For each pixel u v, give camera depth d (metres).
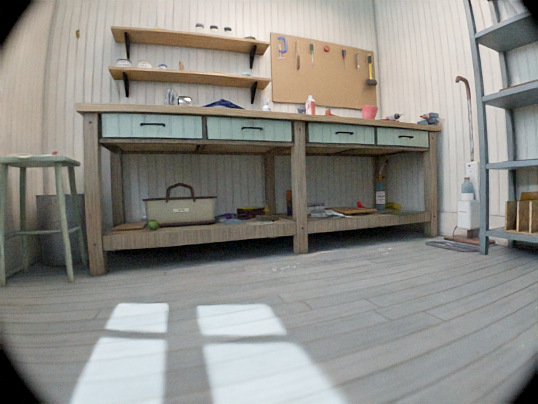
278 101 2.313
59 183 1.180
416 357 0.602
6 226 1.281
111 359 0.615
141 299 1.008
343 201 2.575
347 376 0.555
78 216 1.413
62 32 1.752
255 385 0.539
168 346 0.688
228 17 2.173
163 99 2.023
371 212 2.000
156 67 1.998
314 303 0.949
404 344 0.660
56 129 1.775
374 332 0.733
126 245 1.348
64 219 1.185
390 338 0.695
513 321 0.697
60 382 0.503
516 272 1.102
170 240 1.421
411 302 0.911
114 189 1.821
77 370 0.556
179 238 1.437
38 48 1.577
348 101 2.550
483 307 0.815
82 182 1.846
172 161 2.056
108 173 1.905
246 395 0.509
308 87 2.407
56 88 1.763
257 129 1.558
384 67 2.629
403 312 0.841
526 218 1.301
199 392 0.516
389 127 1.889
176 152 1.985
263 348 0.680
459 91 1.894
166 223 1.597
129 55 1.922
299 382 0.545
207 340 0.721
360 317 0.828
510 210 1.346
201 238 1.475
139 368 0.587
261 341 0.714
